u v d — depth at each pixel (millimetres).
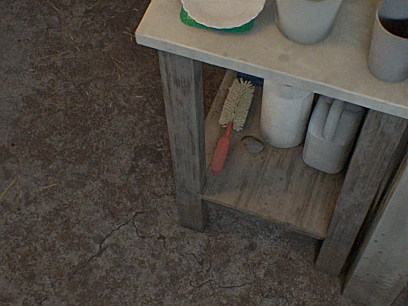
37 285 1872
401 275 1581
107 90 2192
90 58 2258
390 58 1059
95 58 2257
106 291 1859
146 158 2064
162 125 2121
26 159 2072
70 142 2098
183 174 1649
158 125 2121
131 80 2209
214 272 1880
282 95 1584
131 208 1982
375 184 1372
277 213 1686
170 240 1930
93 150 2082
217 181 1734
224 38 1172
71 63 2250
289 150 1774
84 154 2076
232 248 1913
